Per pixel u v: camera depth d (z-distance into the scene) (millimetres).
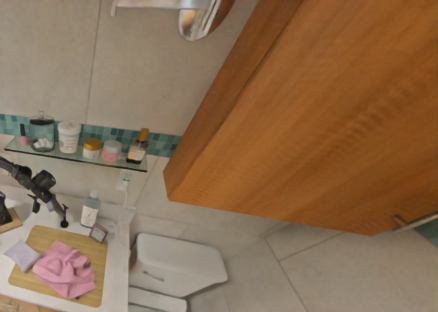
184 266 827
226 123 380
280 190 458
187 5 351
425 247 420
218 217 776
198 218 807
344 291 530
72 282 652
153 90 503
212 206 543
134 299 1050
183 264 833
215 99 428
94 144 572
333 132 349
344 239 554
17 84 575
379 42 263
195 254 869
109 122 594
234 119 372
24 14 451
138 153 560
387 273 464
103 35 445
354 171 389
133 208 837
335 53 279
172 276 889
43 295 673
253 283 803
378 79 288
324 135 356
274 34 297
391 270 459
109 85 518
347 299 521
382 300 462
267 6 327
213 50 420
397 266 451
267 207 502
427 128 315
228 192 497
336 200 443
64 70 518
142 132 516
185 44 423
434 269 404
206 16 354
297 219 507
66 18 439
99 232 793
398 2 237
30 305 843
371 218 455
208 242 908
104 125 605
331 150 371
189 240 931
